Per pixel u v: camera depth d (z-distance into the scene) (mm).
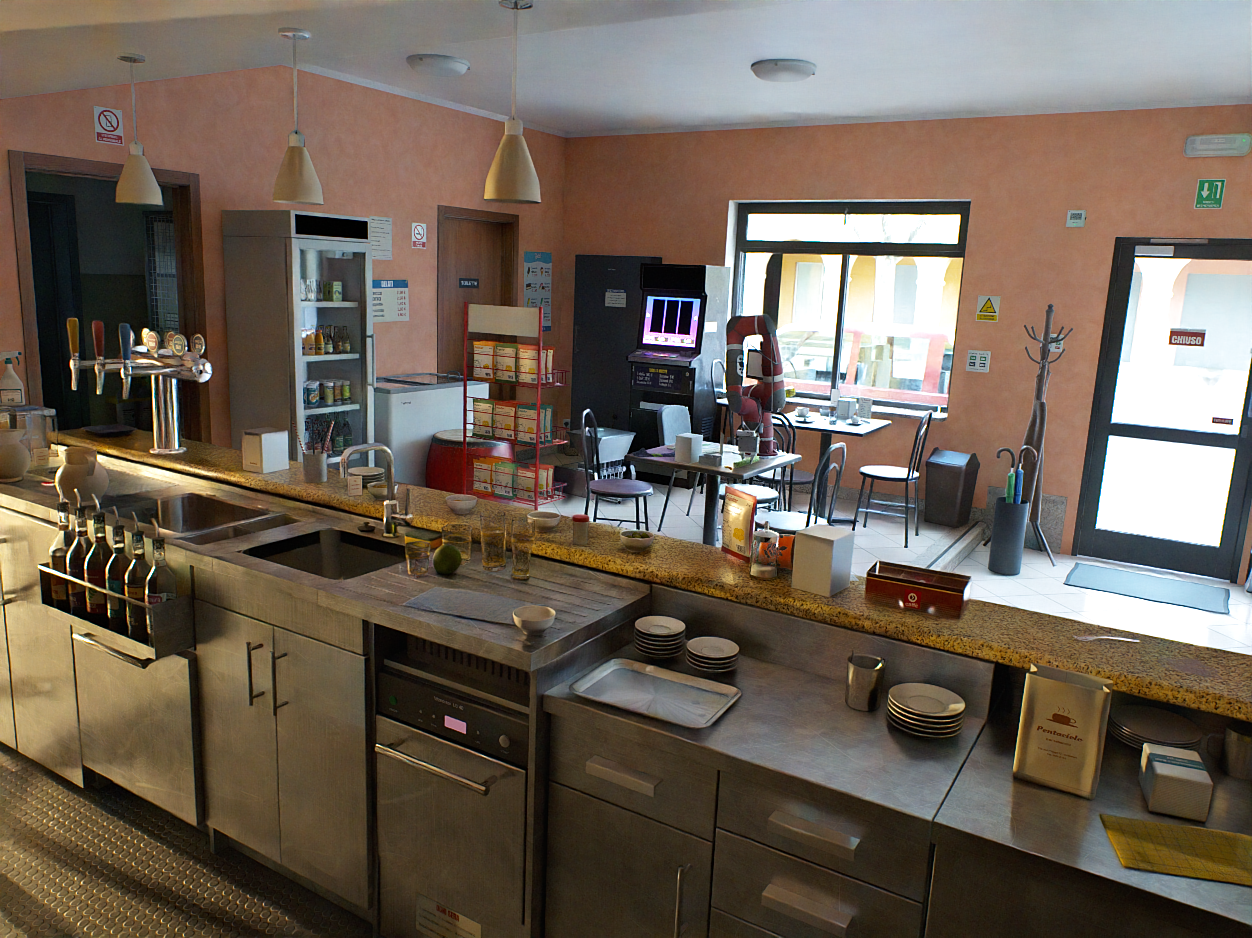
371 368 5911
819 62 5312
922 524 6766
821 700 1965
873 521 6793
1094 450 6464
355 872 2297
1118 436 6384
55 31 2956
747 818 1753
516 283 8021
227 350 5761
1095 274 6301
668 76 5845
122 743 2755
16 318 4720
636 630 2148
